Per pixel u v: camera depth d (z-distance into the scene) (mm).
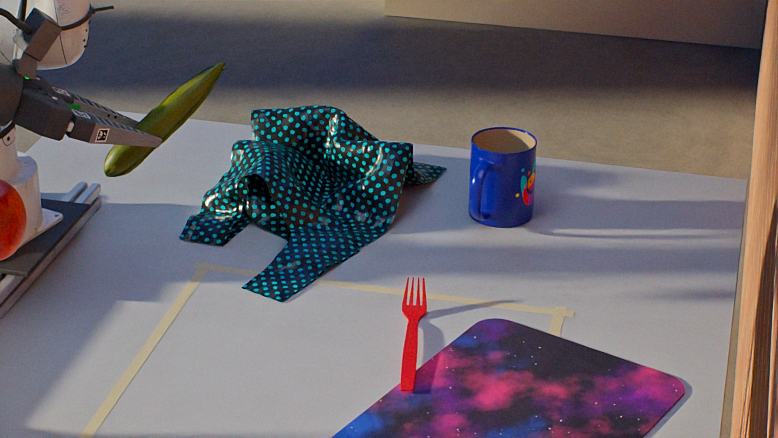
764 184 2835
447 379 1721
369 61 4925
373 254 1968
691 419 1663
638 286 1906
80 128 1706
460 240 2002
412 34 5131
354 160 2070
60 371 1729
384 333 1806
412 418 1656
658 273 1934
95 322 1819
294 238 1970
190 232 1999
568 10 5129
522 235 2016
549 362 1753
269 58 4937
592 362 1754
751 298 2835
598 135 4463
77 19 1787
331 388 1707
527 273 1931
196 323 1820
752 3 4988
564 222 2048
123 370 1733
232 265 1940
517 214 2028
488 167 1986
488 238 2008
